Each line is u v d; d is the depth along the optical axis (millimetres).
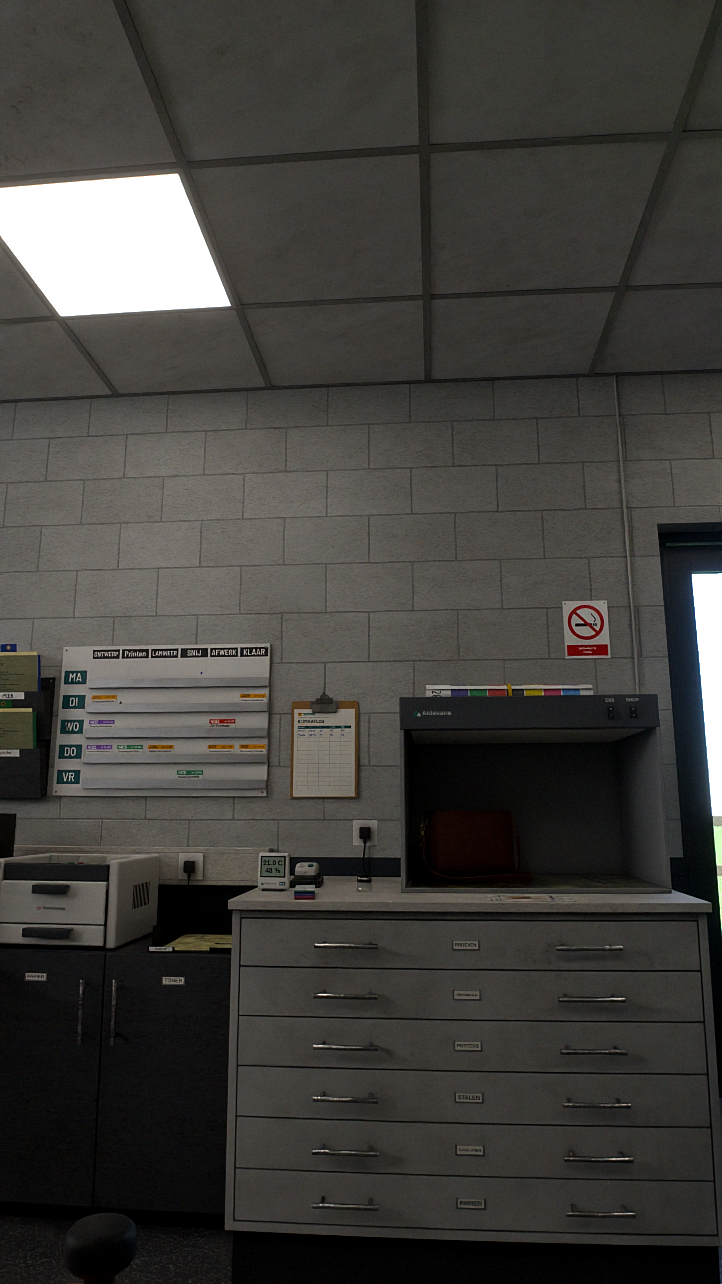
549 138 1930
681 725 2835
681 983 1873
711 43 1671
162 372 2993
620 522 2889
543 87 1791
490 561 2899
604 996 1881
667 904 1889
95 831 2813
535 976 1903
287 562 2962
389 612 2890
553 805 2634
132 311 2610
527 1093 1851
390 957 1940
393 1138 1854
